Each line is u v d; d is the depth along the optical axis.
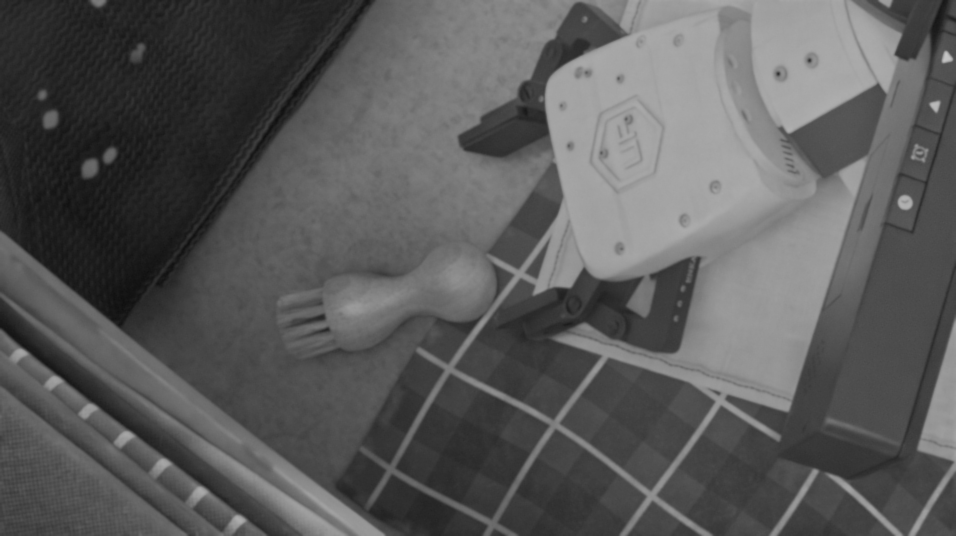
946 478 0.928
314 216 0.951
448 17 0.971
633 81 0.800
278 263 0.947
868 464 0.554
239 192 0.953
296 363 0.937
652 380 0.936
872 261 0.542
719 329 0.940
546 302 0.823
